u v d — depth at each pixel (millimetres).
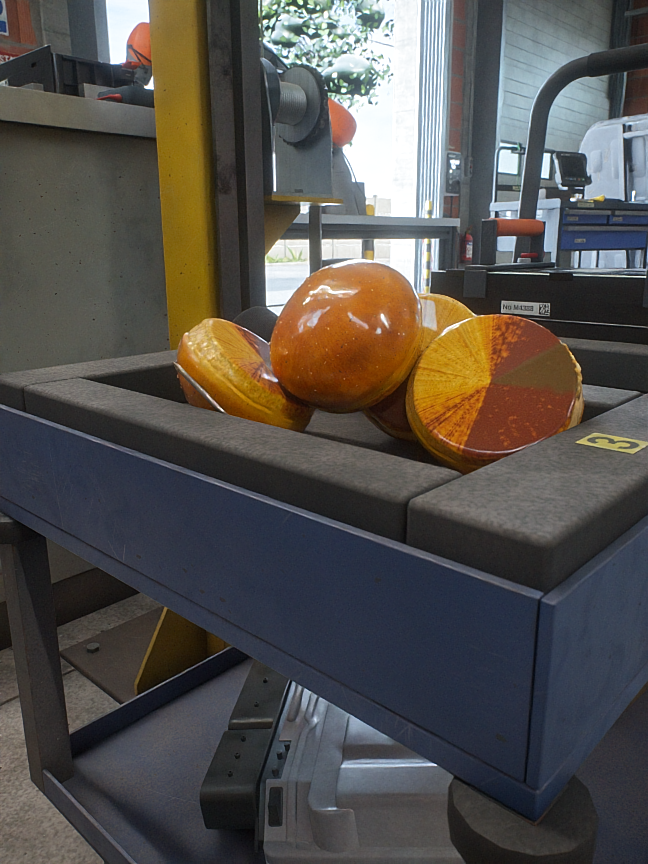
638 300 713
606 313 738
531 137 1041
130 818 623
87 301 1176
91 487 469
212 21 860
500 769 278
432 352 438
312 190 1097
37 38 4054
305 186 1105
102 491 460
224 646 1091
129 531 445
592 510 280
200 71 882
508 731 271
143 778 669
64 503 503
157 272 1265
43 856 784
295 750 620
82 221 1146
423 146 6704
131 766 684
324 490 324
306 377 438
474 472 324
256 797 577
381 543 298
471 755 288
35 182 1080
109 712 723
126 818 623
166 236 987
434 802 528
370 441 519
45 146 1082
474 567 275
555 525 264
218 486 370
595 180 5426
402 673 304
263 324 678
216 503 375
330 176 1067
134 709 746
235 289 958
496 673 270
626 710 760
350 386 431
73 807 608
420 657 295
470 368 427
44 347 1135
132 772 677
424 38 6508
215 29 865
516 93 7604
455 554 280
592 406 465
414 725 306
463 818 278
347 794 542
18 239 1076
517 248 1068
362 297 430
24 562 598
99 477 459
